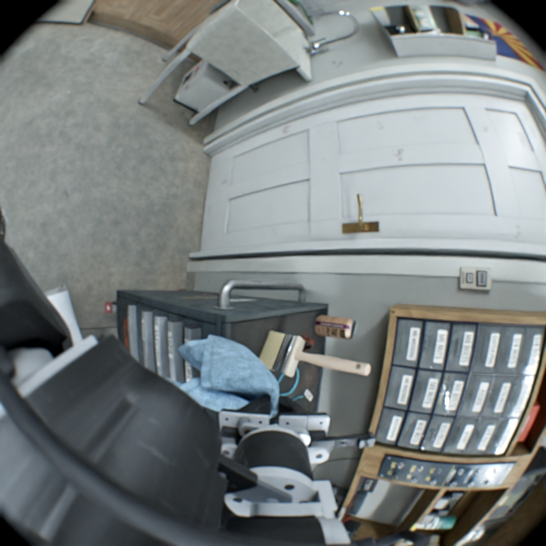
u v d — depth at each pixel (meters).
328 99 0.799
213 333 0.409
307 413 0.176
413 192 0.685
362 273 0.715
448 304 0.546
